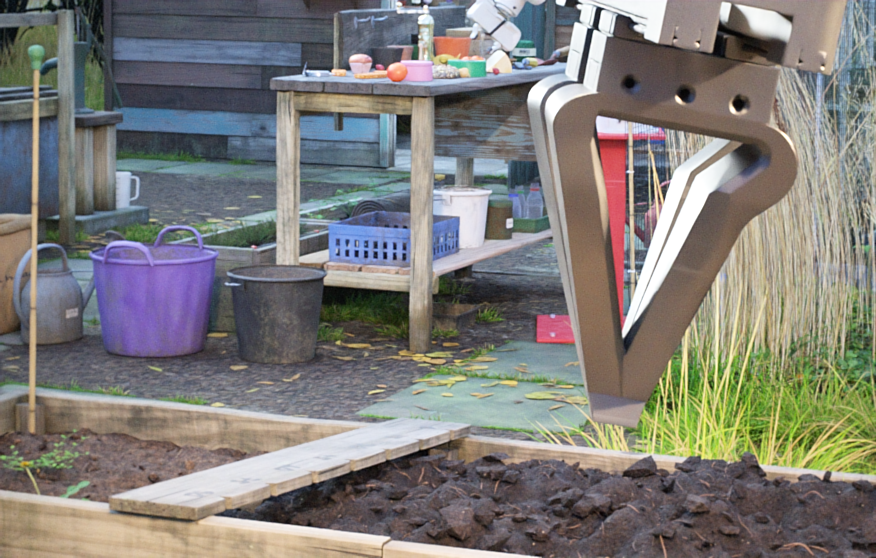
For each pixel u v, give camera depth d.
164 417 4.411
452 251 6.993
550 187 0.488
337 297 7.359
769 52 0.419
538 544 3.460
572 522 3.557
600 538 3.413
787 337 6.029
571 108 0.454
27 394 4.520
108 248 6.327
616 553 3.395
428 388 6.017
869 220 7.593
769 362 6.018
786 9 0.405
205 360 6.382
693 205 0.473
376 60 7.116
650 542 3.332
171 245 6.704
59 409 4.497
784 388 5.397
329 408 5.739
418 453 4.201
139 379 6.068
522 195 10.949
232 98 12.476
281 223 6.711
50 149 8.894
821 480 3.703
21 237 6.767
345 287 7.415
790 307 5.841
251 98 12.433
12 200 8.654
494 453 4.051
